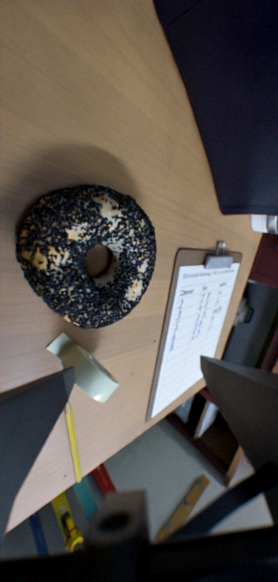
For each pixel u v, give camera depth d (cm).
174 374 35.9
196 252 28.4
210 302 37.0
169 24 14.5
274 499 6.4
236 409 8.3
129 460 163.0
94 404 23.7
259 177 21.3
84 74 12.6
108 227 13.6
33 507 21.8
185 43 14.9
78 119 13.3
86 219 12.4
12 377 15.7
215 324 42.4
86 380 15.3
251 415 7.3
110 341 22.3
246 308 179.1
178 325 31.2
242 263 43.6
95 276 18.3
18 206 12.5
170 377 35.2
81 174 14.6
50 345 17.1
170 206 22.2
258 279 145.4
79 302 14.1
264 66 13.6
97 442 26.6
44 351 17.0
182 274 27.5
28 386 8.4
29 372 16.6
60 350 17.8
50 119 12.2
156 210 21.0
